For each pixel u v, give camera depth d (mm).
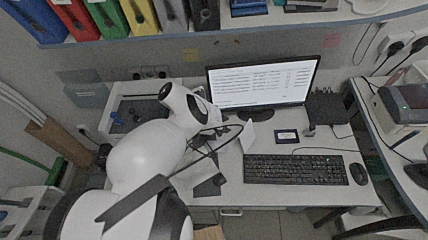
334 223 1535
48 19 669
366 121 1009
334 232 1505
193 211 1292
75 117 1591
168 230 296
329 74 1179
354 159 1009
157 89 1098
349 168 982
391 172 871
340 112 1111
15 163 1467
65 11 626
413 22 949
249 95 1030
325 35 987
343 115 1100
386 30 966
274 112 1190
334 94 1176
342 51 1055
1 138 1402
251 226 1587
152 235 291
